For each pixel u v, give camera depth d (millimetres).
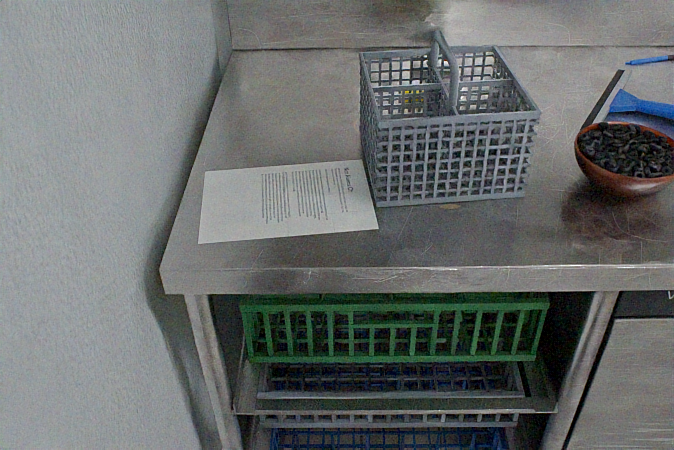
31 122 564
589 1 1228
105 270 735
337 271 803
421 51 969
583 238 830
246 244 838
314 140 1032
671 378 1019
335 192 921
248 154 1005
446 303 1030
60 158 622
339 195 915
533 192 909
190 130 1131
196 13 1176
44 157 589
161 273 810
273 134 1049
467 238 836
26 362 551
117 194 776
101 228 725
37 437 567
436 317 1052
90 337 690
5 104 520
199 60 1200
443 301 1033
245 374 1111
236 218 881
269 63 1258
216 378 995
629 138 892
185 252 829
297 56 1279
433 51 922
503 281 809
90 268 693
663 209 872
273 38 1290
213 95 1321
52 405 597
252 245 836
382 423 1241
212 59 1312
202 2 1224
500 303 1027
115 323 764
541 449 1129
